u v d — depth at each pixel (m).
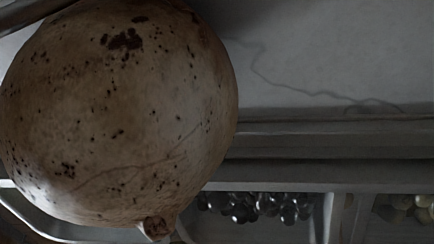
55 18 0.161
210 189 0.314
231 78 0.181
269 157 0.296
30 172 0.151
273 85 0.250
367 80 0.238
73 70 0.143
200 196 0.456
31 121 0.144
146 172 0.150
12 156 0.154
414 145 0.277
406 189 0.282
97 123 0.142
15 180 0.161
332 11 0.203
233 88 0.184
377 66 0.228
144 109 0.145
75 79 0.142
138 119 0.144
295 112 0.267
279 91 0.253
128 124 0.143
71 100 0.141
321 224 0.465
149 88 0.145
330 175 0.289
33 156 0.147
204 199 0.456
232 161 0.307
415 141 0.274
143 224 0.181
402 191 0.285
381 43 0.215
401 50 0.217
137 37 0.149
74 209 0.157
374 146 0.283
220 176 0.304
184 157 0.156
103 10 0.155
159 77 0.147
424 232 0.451
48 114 0.142
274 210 0.468
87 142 0.143
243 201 0.452
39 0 0.154
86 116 0.142
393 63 0.225
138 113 0.144
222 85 0.169
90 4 0.161
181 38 0.157
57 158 0.145
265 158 0.303
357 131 0.261
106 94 0.143
